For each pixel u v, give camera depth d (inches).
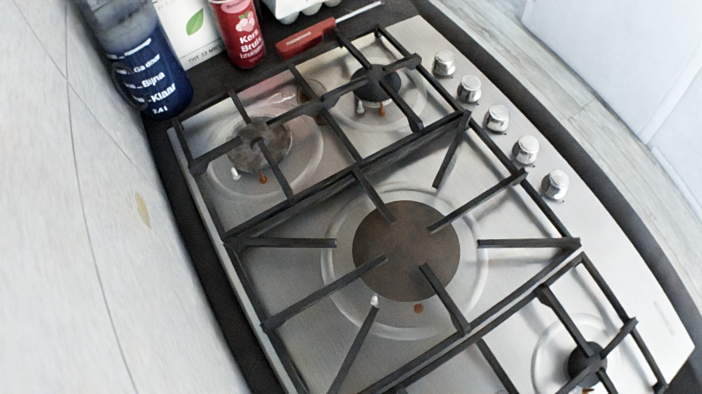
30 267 6.40
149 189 19.65
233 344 18.77
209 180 22.70
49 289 6.79
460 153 22.62
